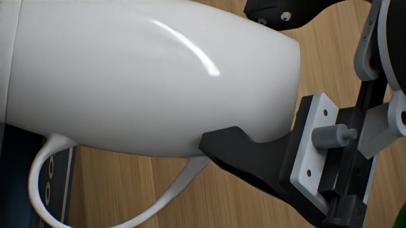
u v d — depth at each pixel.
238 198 0.724
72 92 0.539
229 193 0.725
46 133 0.561
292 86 0.556
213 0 0.777
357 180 0.487
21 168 0.604
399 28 0.483
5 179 0.602
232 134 0.534
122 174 0.731
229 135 0.535
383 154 0.734
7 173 0.603
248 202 0.723
